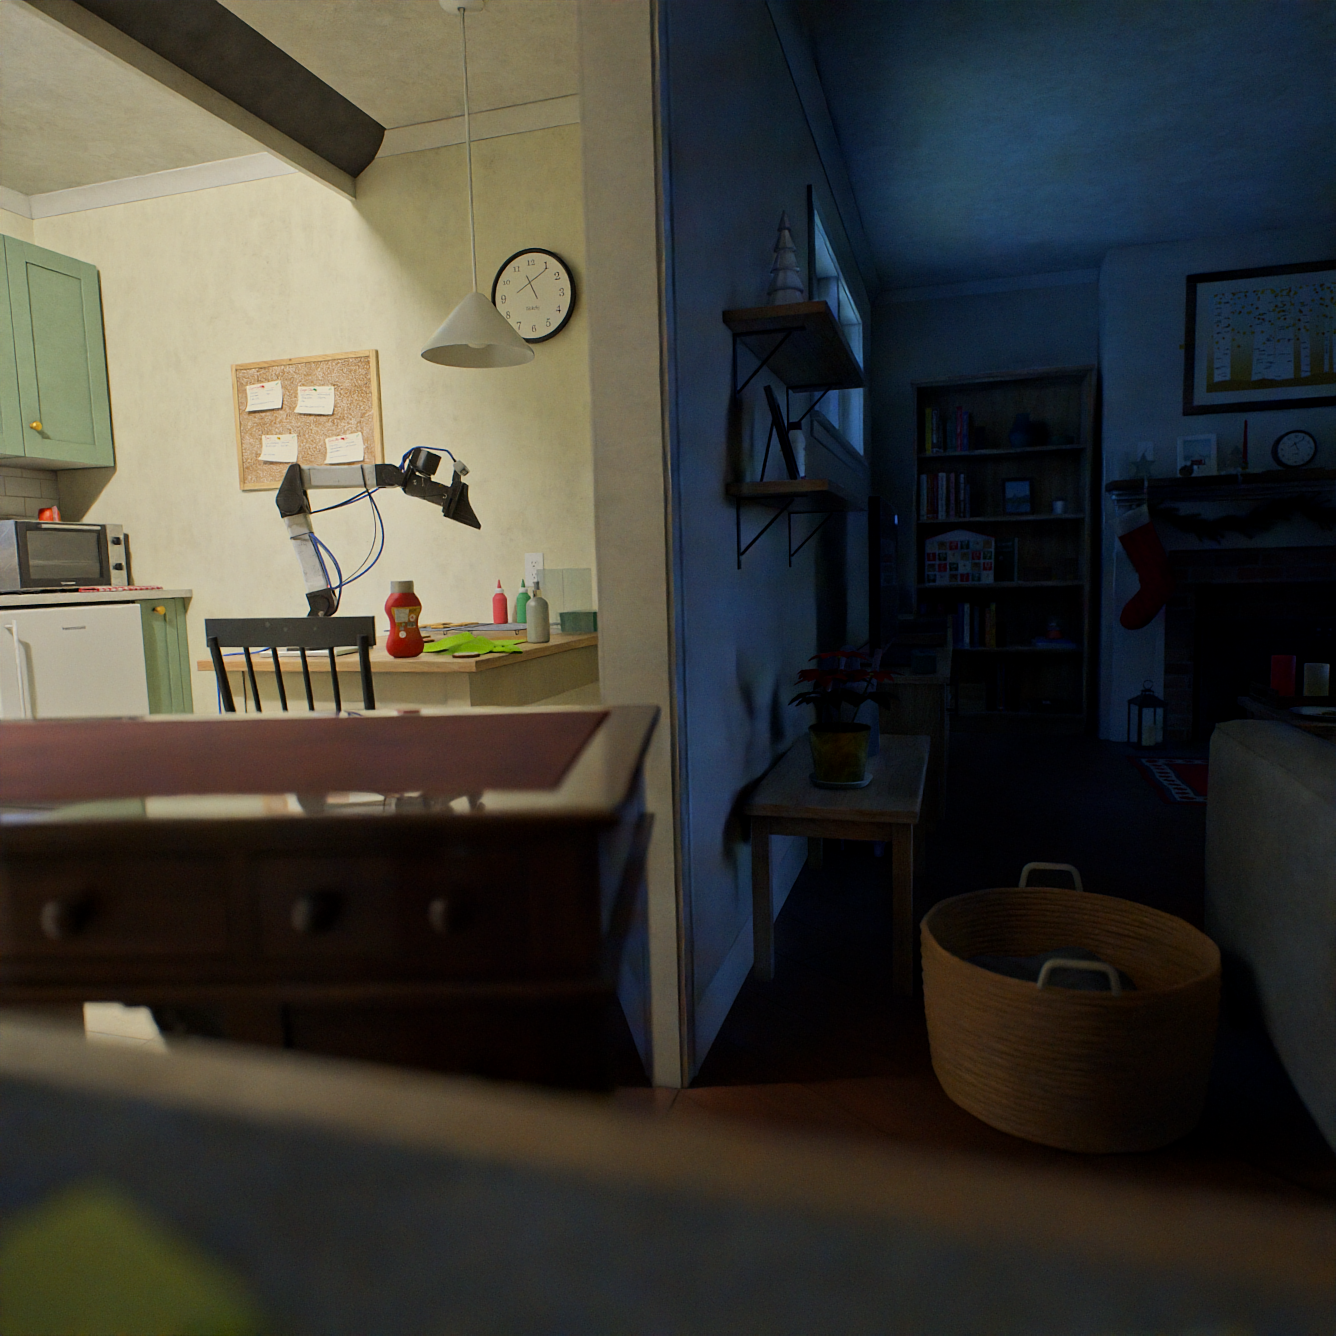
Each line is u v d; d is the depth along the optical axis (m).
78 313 3.559
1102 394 4.840
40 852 0.776
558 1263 0.245
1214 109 3.210
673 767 1.661
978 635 5.100
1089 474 4.808
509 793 0.784
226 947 0.778
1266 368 4.483
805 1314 0.226
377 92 2.939
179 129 3.143
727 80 2.037
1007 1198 0.271
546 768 0.870
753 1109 1.646
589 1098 0.771
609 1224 0.259
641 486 1.618
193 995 0.770
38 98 2.918
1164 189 3.902
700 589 1.837
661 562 1.622
